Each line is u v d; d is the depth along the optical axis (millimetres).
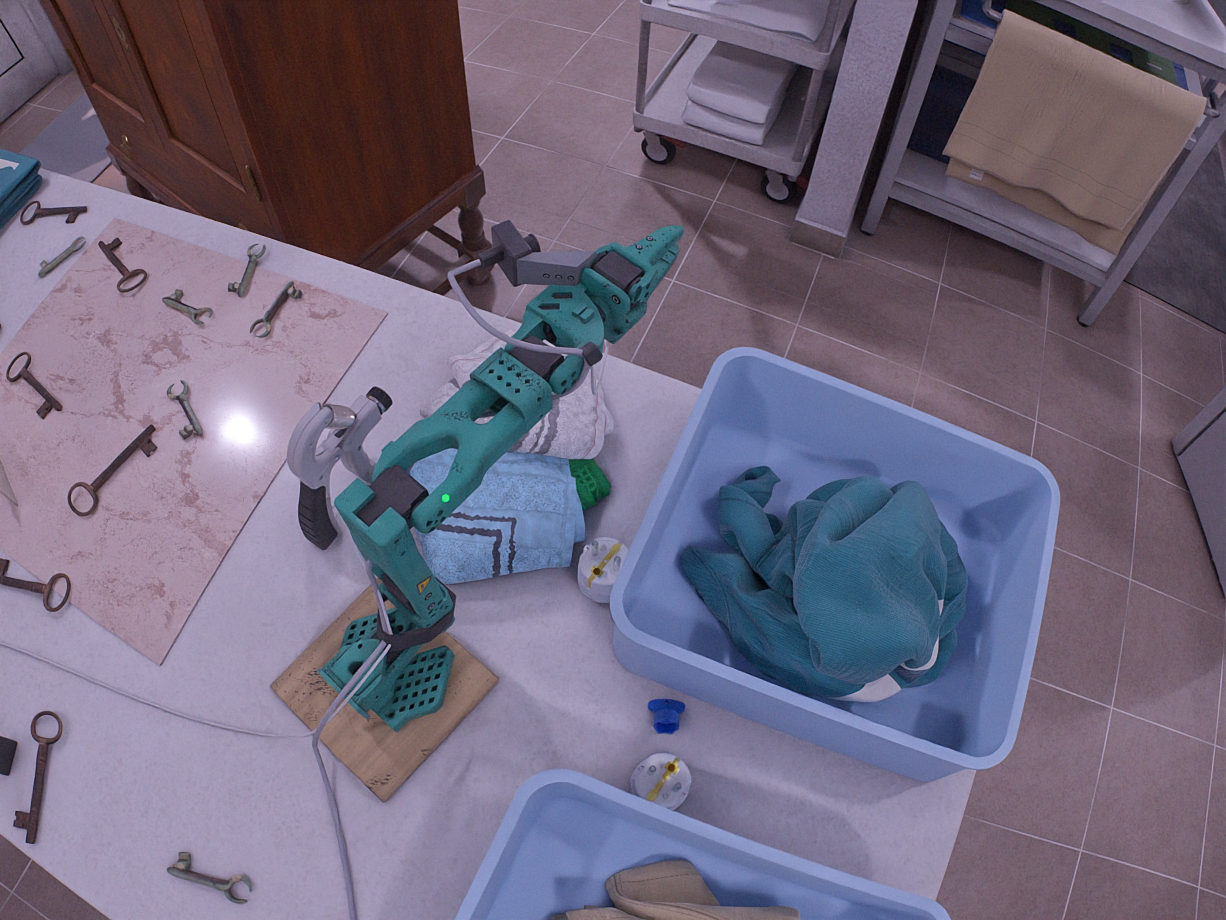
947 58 2264
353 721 678
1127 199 1496
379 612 614
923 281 2029
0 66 2279
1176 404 1878
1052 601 1600
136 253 955
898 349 1914
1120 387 1893
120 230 978
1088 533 1682
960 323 1965
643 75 1925
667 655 608
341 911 603
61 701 671
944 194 1919
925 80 1634
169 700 684
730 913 567
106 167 2211
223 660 707
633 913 581
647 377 875
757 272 2015
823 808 661
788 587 692
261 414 837
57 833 607
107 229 979
